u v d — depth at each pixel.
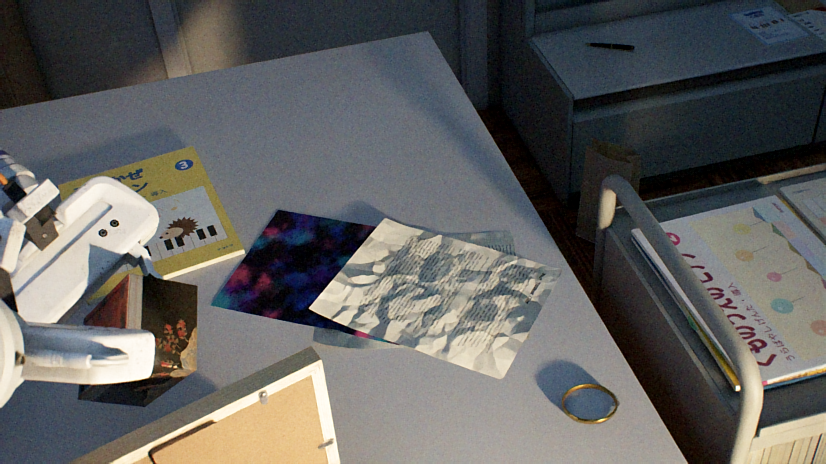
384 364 1.166
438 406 1.108
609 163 2.452
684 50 2.697
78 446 1.098
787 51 2.654
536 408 1.096
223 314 1.255
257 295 1.279
